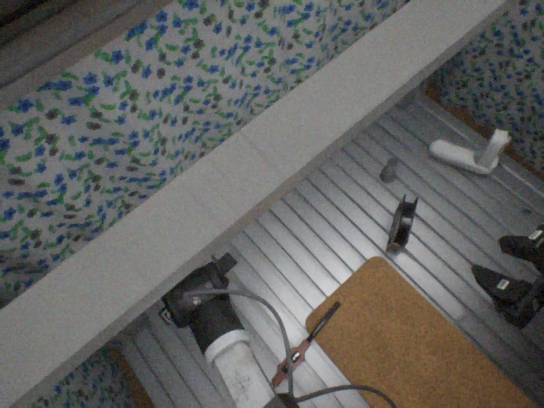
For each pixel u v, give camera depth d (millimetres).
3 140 348
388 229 787
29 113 359
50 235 477
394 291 733
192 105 507
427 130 874
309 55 575
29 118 362
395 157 862
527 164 1729
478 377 664
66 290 159
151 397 694
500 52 725
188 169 178
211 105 522
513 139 835
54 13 252
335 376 685
